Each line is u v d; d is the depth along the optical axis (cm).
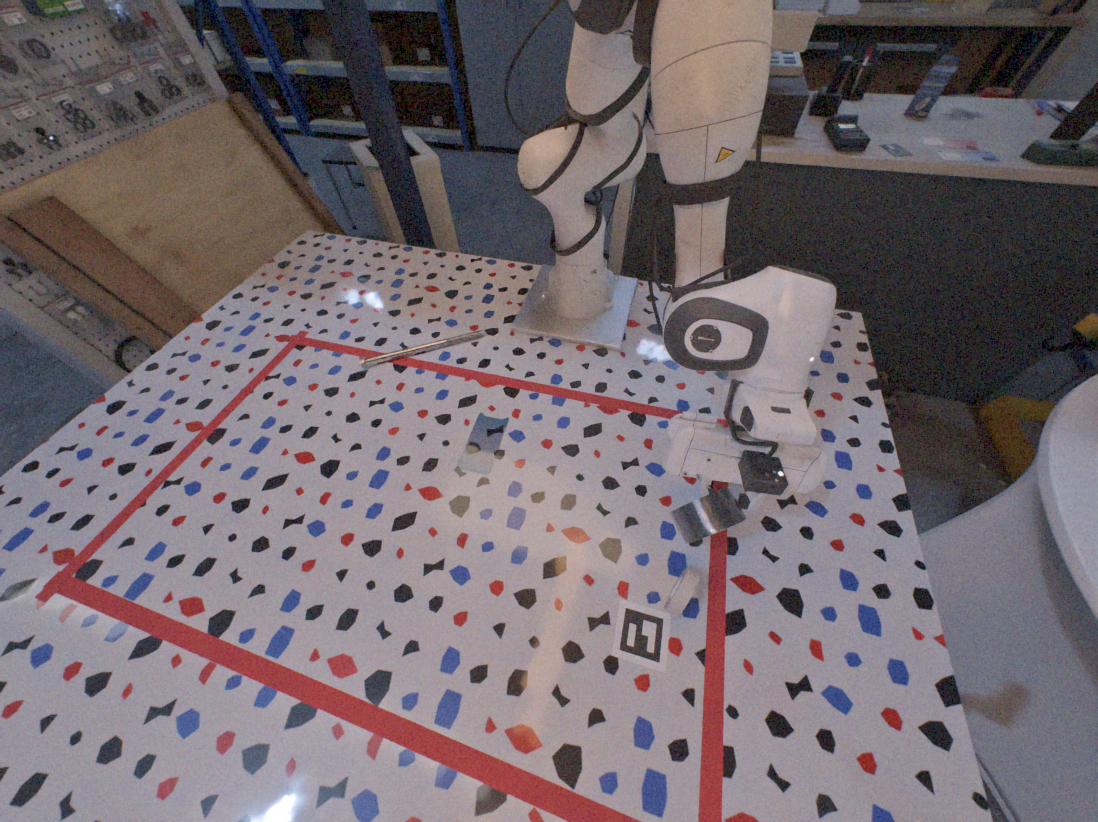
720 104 35.9
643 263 164.8
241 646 58.4
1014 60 258.2
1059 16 209.3
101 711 54.4
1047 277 129.0
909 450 160.9
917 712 51.6
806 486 51.8
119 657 58.2
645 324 97.3
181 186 131.3
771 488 44.9
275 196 157.7
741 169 44.1
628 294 102.3
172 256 129.3
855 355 89.0
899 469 72.0
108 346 128.7
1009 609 83.5
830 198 128.2
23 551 68.1
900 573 61.6
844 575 61.6
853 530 65.7
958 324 148.6
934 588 99.6
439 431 80.2
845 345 90.9
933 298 143.7
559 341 94.7
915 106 131.2
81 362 122.1
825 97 131.9
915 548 63.7
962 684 97.2
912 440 163.6
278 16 363.5
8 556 67.7
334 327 100.3
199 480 75.2
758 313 42.4
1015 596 81.7
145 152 123.5
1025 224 119.8
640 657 56.0
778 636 57.0
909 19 222.2
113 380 129.3
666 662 55.5
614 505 69.6
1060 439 75.9
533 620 59.2
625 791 47.9
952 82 279.4
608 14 40.5
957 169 112.5
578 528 67.3
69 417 169.3
